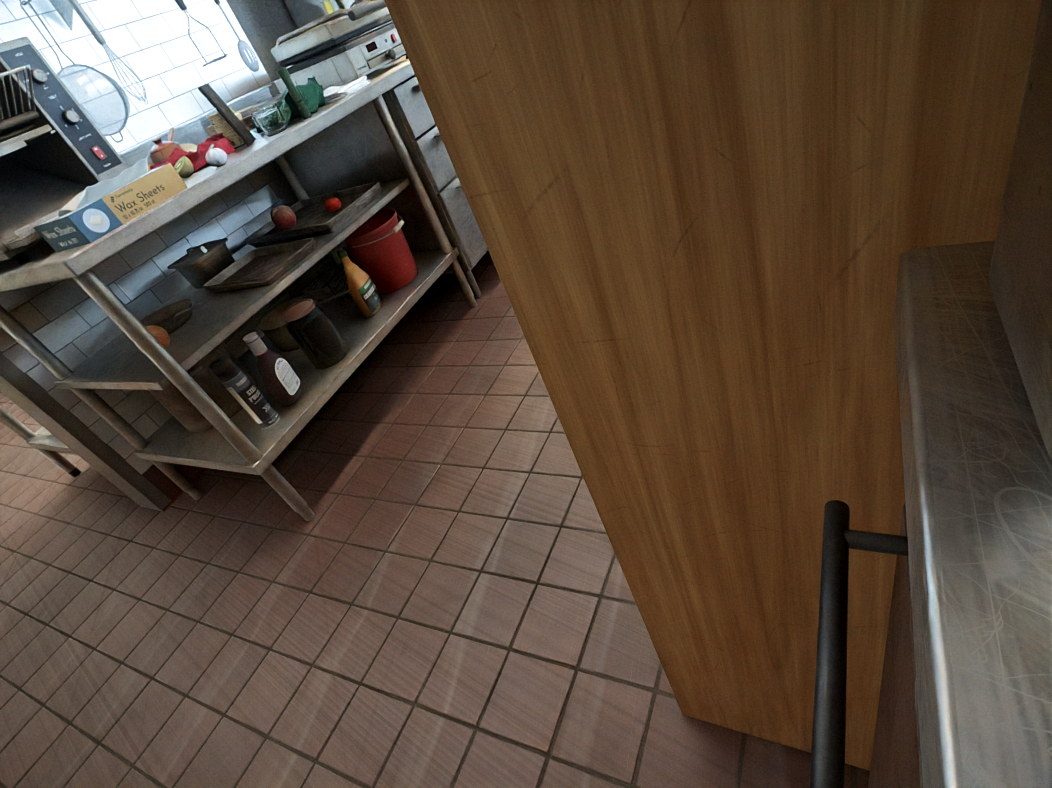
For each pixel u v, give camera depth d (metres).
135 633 1.581
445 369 2.111
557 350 0.466
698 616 0.696
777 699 0.776
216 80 2.154
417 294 2.085
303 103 1.623
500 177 0.374
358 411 2.091
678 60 0.288
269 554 1.646
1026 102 0.176
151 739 1.293
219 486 2.019
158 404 1.997
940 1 0.236
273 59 2.364
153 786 1.200
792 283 0.348
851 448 0.420
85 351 1.803
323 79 1.947
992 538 0.156
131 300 1.916
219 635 1.468
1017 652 0.134
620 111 0.316
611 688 1.038
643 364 0.441
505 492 1.515
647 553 0.638
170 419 1.939
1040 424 0.165
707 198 0.331
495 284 2.530
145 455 1.815
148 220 1.238
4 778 1.349
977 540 0.157
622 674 1.051
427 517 1.542
